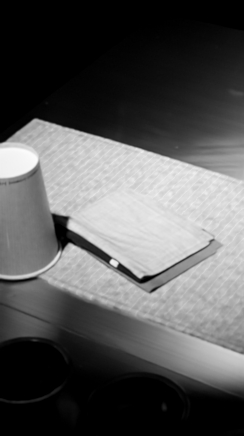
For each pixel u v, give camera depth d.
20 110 3.433
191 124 1.816
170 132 1.800
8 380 1.354
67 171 1.719
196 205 1.636
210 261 1.534
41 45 3.770
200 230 1.572
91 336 1.433
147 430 1.284
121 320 1.454
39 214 1.495
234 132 1.792
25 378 1.351
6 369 1.370
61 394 1.355
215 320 1.440
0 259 1.512
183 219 1.596
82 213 1.608
